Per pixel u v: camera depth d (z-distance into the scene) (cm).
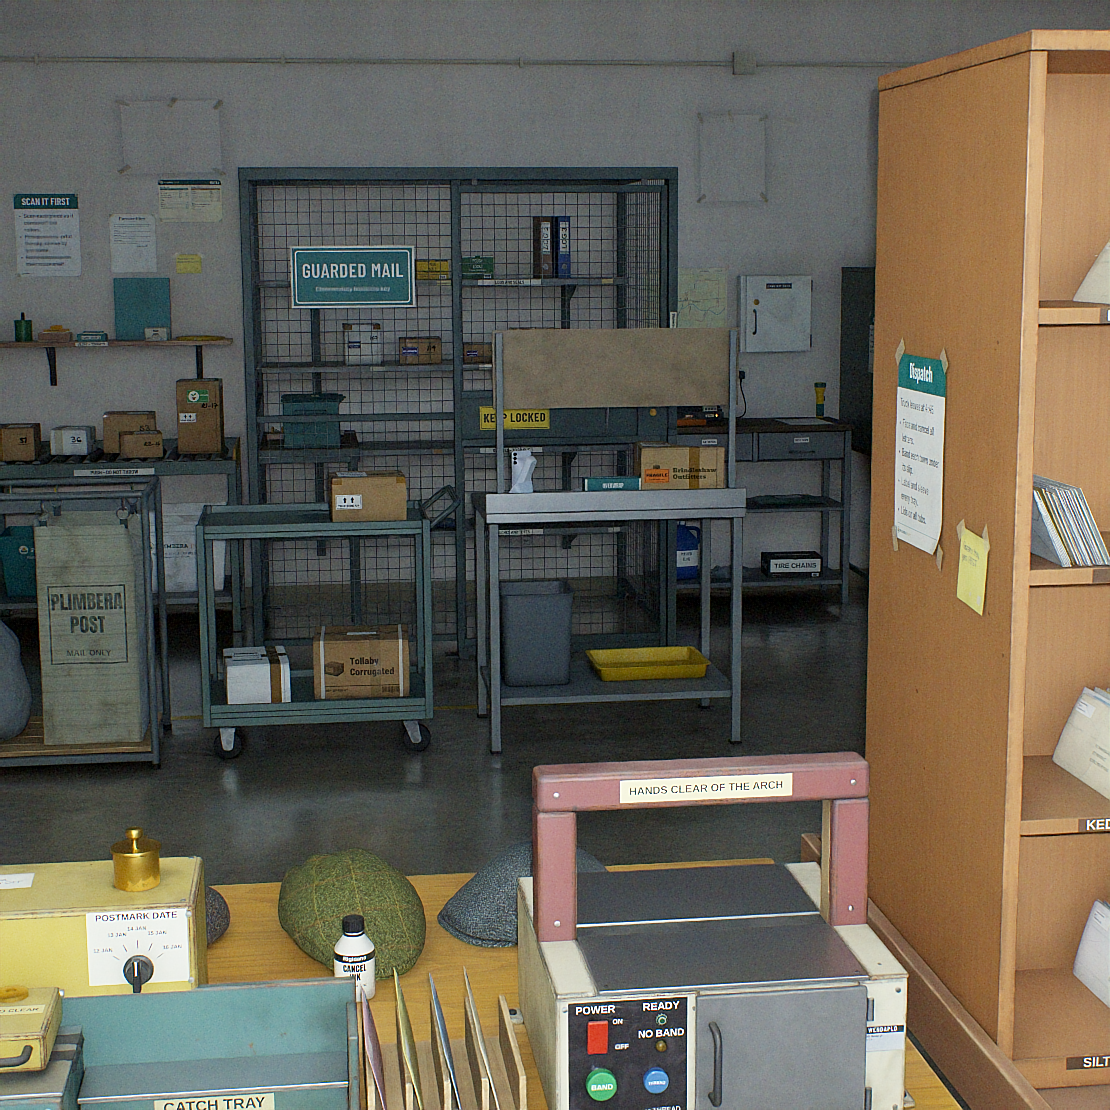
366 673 659.8
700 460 659.6
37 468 839.7
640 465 660.4
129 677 639.9
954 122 226.0
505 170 772.7
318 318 905.7
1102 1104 218.0
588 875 233.3
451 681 762.9
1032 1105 203.8
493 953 254.1
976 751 224.4
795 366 943.8
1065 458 237.9
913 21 923.8
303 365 878.1
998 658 216.3
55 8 869.4
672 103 914.5
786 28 916.1
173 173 888.3
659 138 916.4
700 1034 198.5
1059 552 212.5
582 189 779.1
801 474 953.2
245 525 631.6
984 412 218.6
